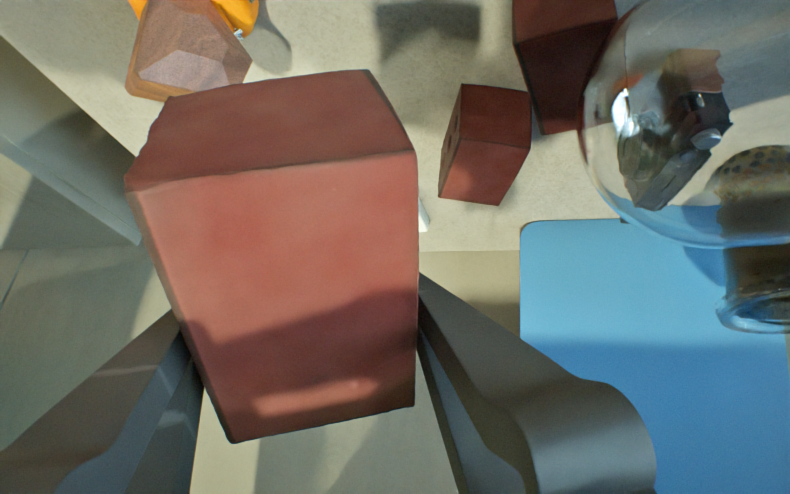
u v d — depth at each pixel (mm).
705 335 416
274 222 82
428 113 361
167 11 231
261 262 87
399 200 86
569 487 67
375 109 96
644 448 69
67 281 717
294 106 99
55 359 654
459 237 533
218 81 245
